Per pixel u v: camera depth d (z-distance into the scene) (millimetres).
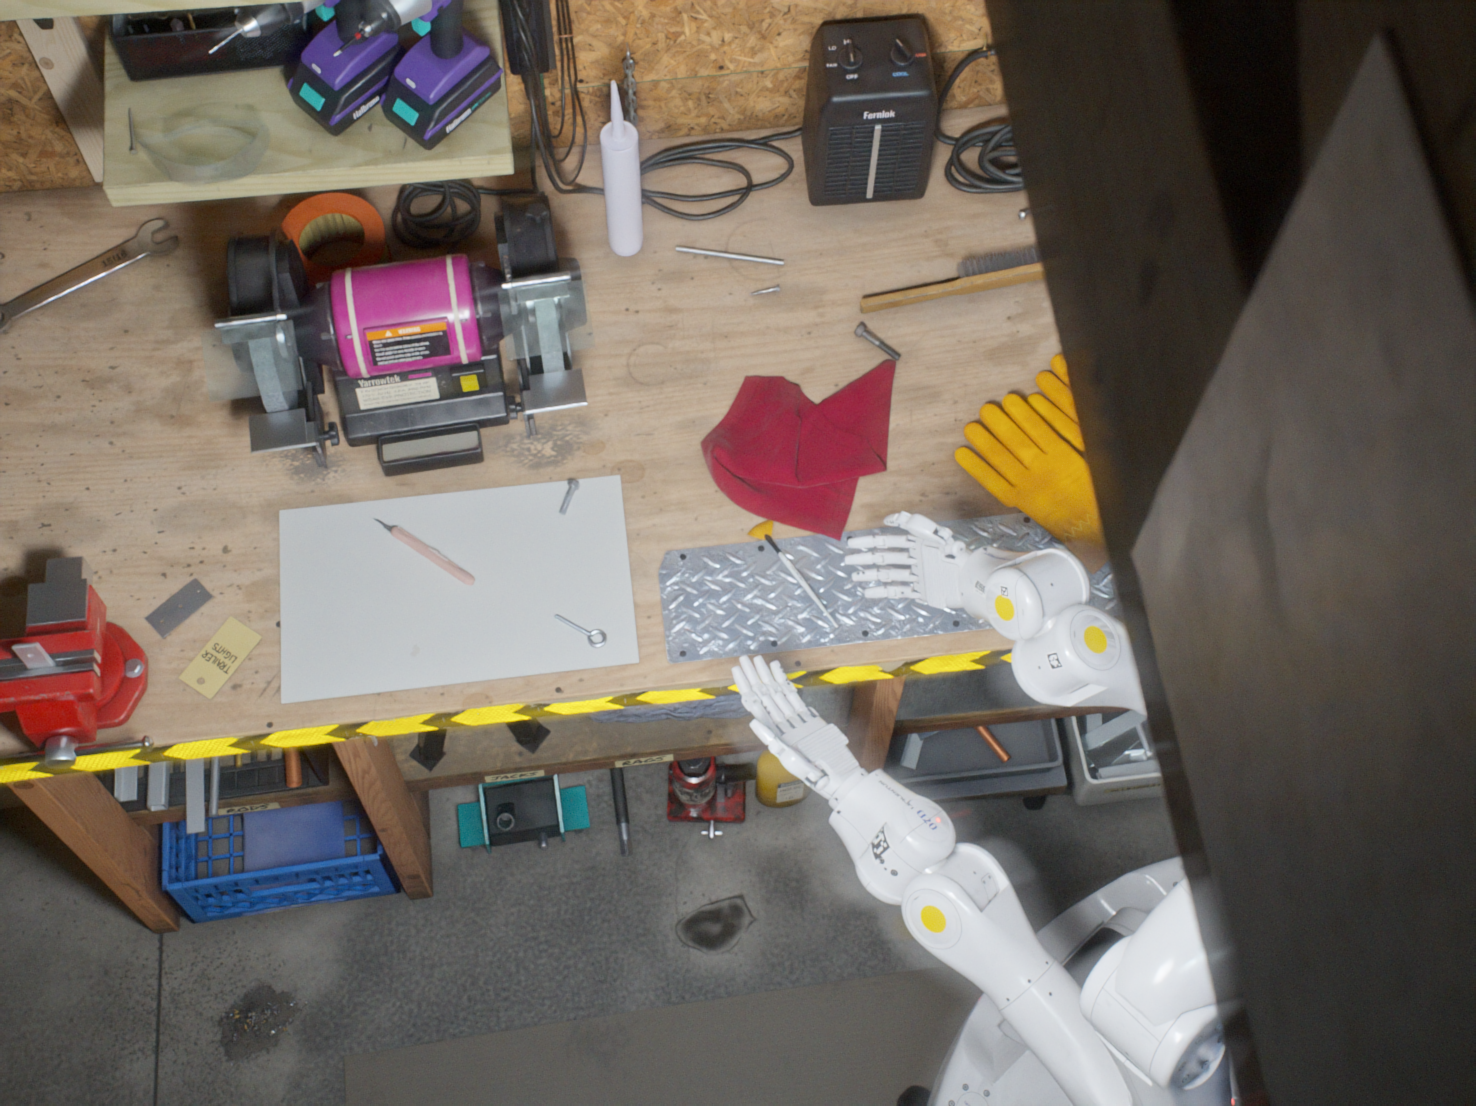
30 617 2198
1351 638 218
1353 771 222
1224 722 266
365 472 2412
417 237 2559
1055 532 2360
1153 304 283
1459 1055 203
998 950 1915
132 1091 2913
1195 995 1654
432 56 2187
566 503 2380
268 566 2353
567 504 2380
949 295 2526
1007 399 2432
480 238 2573
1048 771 2983
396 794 2699
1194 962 1655
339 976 2987
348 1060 2929
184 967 2994
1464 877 196
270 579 2345
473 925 3023
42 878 3057
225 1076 2922
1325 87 213
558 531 2374
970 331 2512
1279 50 260
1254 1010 268
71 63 2368
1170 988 1655
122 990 2979
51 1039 2947
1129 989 1675
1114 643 1965
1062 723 3128
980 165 2607
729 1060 2930
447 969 2992
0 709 2127
